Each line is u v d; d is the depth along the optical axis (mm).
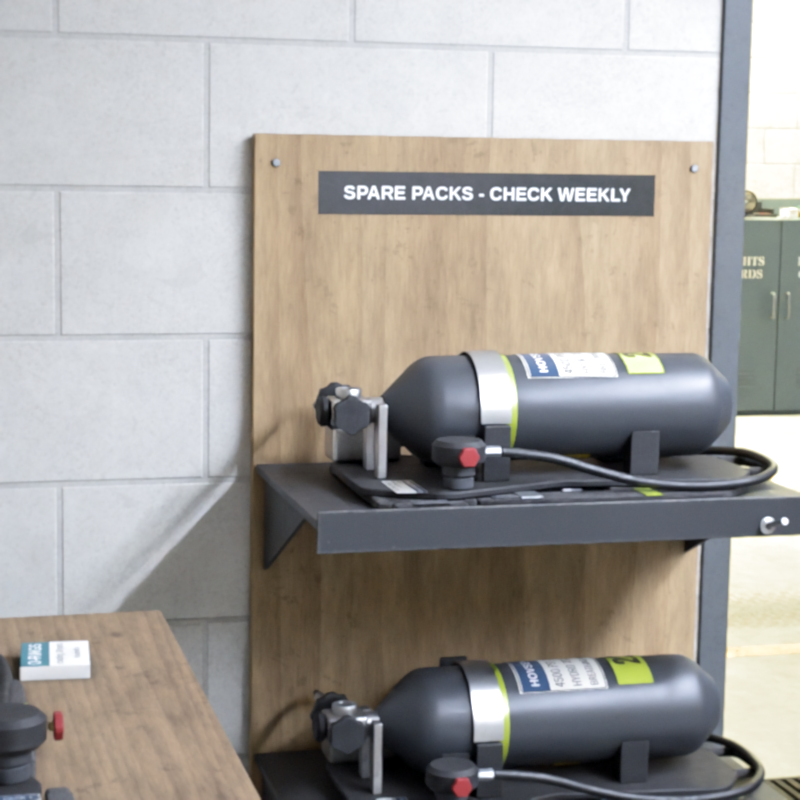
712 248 2775
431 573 2709
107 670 2085
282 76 2581
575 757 2505
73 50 2507
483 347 2683
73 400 2569
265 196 2575
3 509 2565
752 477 2426
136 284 2569
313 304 2612
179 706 1956
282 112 2588
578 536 2314
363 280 2626
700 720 2523
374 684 2710
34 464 2567
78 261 2545
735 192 2763
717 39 2733
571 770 2559
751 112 10914
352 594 2683
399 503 2280
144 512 2614
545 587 2757
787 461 9092
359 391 2402
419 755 2445
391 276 2635
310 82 2592
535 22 2661
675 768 2575
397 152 2613
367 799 2432
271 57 2574
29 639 2210
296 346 2614
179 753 1806
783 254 10557
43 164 2517
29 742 1632
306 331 2615
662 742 2521
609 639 2793
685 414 2457
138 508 2611
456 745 2440
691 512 2347
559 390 2416
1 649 2165
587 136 2703
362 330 2635
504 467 2390
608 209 2702
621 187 2703
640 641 2807
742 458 2604
